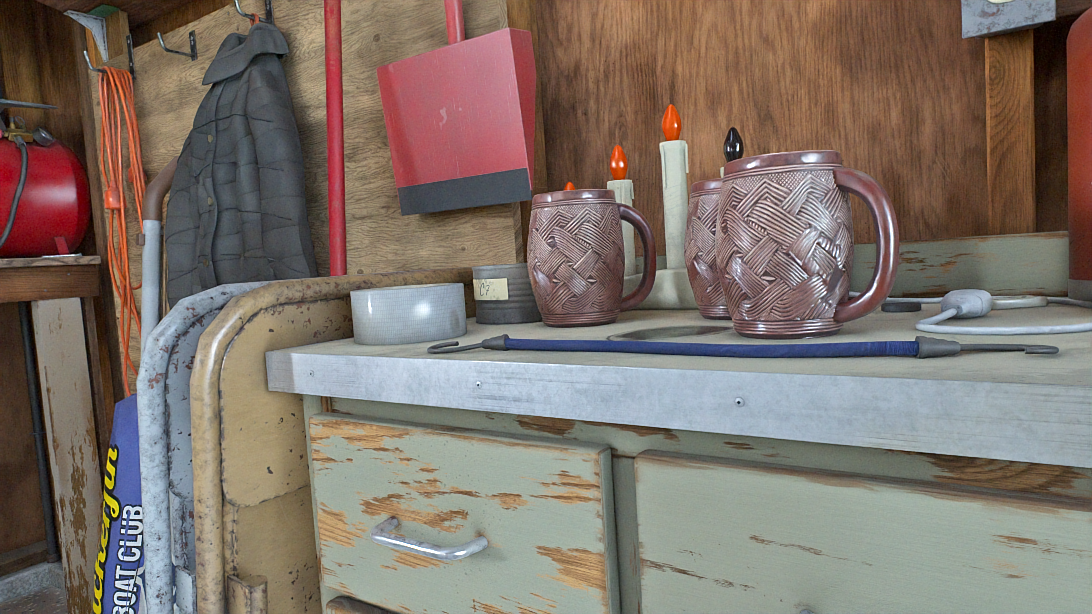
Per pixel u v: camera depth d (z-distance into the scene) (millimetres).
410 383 508
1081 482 307
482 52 900
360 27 1110
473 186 957
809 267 459
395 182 1099
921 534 328
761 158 467
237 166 1122
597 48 996
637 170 979
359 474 557
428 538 519
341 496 572
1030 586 305
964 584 319
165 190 1376
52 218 1710
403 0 1052
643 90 962
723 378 372
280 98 1131
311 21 1175
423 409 536
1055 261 632
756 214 467
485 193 948
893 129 793
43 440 2043
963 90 751
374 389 531
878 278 451
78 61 1705
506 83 890
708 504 388
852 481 345
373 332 606
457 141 955
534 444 455
